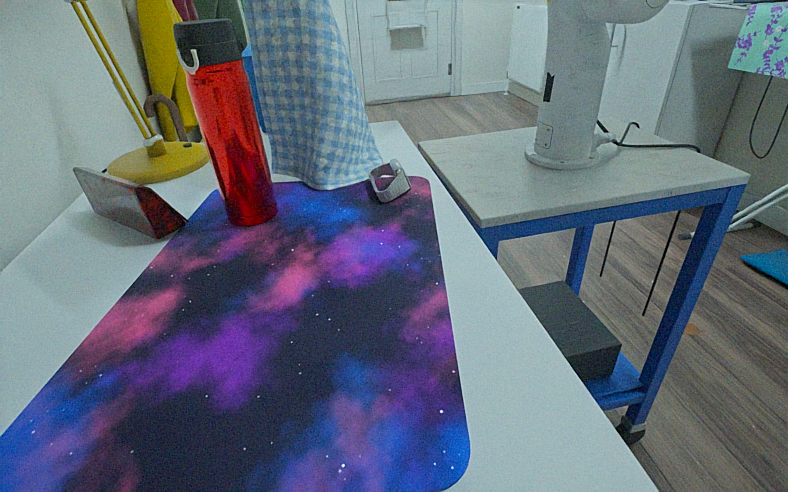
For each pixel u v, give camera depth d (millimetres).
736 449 1001
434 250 470
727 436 1030
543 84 687
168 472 271
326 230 522
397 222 529
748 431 1037
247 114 480
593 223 629
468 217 634
